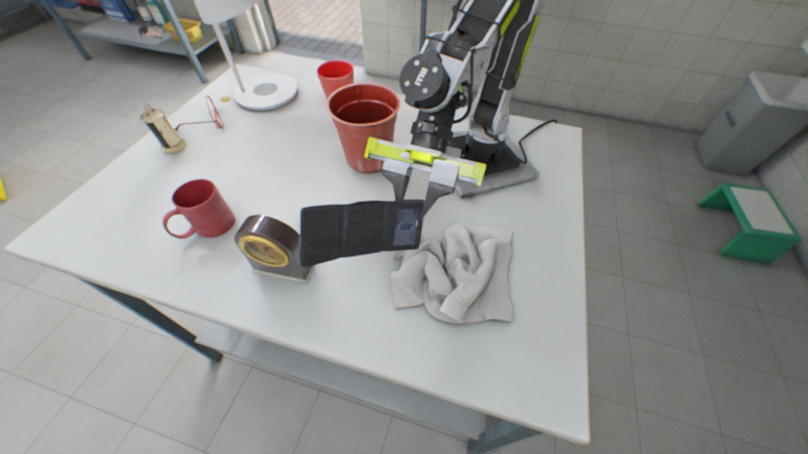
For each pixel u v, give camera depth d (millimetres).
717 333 1478
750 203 1700
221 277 646
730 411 1291
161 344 1402
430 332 588
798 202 1807
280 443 1199
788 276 1663
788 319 1525
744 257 1707
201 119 948
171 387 1303
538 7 588
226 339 1203
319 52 2973
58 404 1260
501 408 518
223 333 1216
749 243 1641
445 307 579
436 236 716
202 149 871
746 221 1629
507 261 671
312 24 3321
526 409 518
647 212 1902
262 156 859
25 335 1413
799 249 1739
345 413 1261
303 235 432
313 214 432
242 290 630
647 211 1906
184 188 669
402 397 1100
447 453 1191
